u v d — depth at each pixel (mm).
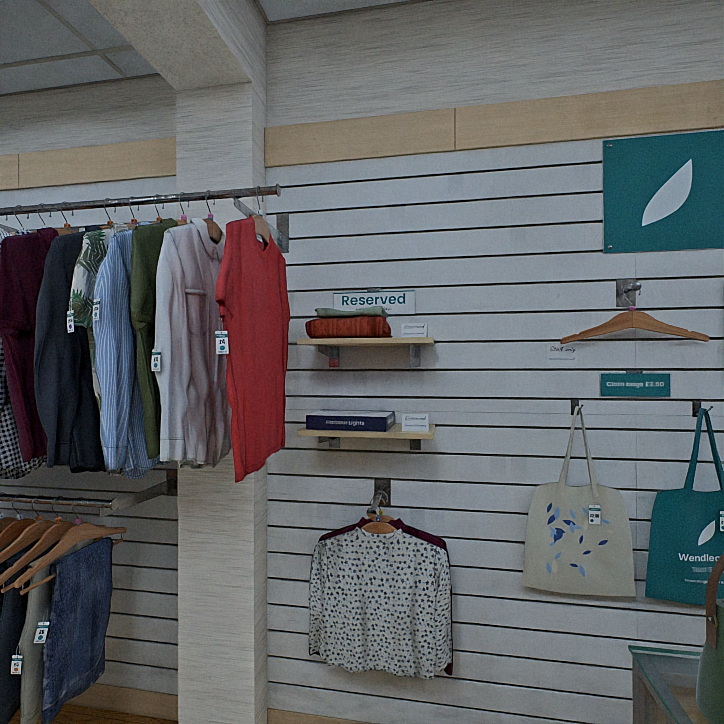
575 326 1564
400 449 1675
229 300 1121
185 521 1701
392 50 1699
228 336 1121
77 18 1566
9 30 1620
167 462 1436
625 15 1552
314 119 1755
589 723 1566
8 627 1396
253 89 1665
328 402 1725
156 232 1253
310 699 1738
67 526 1531
